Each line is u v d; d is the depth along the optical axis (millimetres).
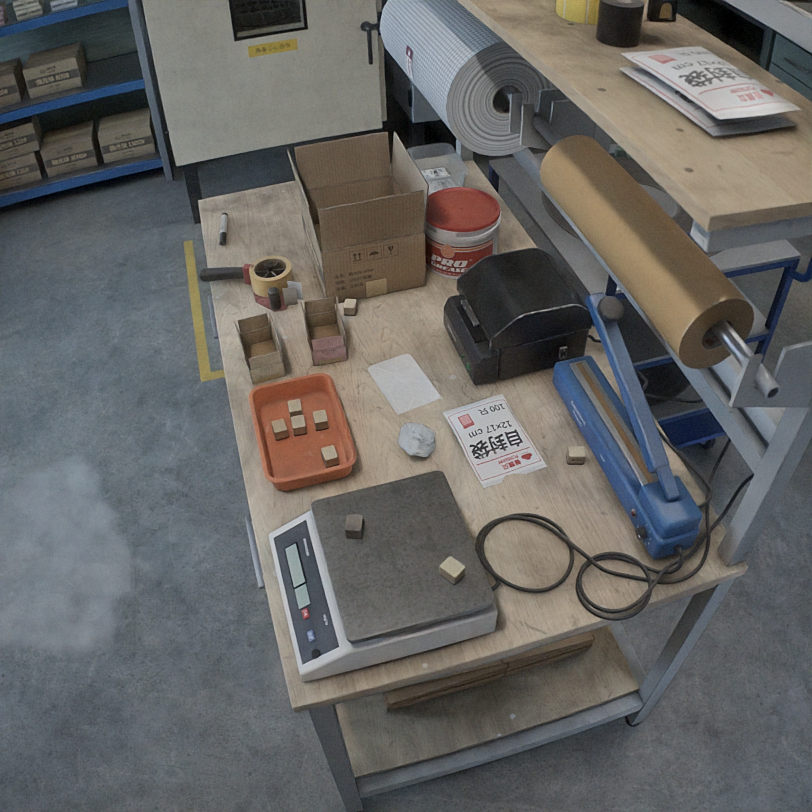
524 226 3350
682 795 1680
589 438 1418
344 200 1879
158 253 3320
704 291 934
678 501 1224
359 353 1644
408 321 1710
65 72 3280
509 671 1728
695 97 776
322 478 1396
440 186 2082
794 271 1852
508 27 1003
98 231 3481
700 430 2318
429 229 1746
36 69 3225
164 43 2743
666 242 1006
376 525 1216
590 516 1335
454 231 1709
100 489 2419
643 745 1784
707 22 4352
